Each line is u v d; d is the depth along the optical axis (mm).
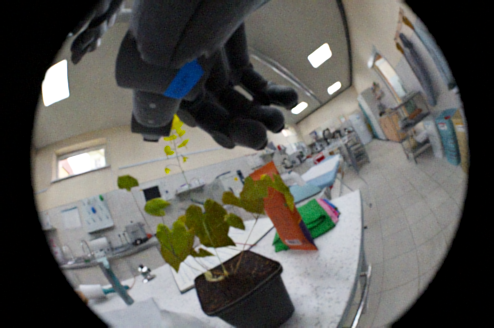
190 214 130
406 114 1711
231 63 74
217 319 100
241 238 442
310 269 160
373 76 2201
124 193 1426
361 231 170
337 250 167
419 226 361
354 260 120
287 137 5832
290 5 1034
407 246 352
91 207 912
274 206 232
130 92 1334
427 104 612
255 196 173
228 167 3013
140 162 1784
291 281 153
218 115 68
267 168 240
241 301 69
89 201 883
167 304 134
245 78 81
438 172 412
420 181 694
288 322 72
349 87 5120
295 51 2121
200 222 136
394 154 1888
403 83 1055
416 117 917
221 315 59
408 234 429
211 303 70
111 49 584
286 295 91
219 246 142
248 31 1405
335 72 3449
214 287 96
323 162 1246
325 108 6265
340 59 2750
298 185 575
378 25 609
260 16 1183
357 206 253
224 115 69
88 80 606
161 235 87
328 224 250
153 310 97
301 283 138
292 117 6259
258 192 167
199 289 96
